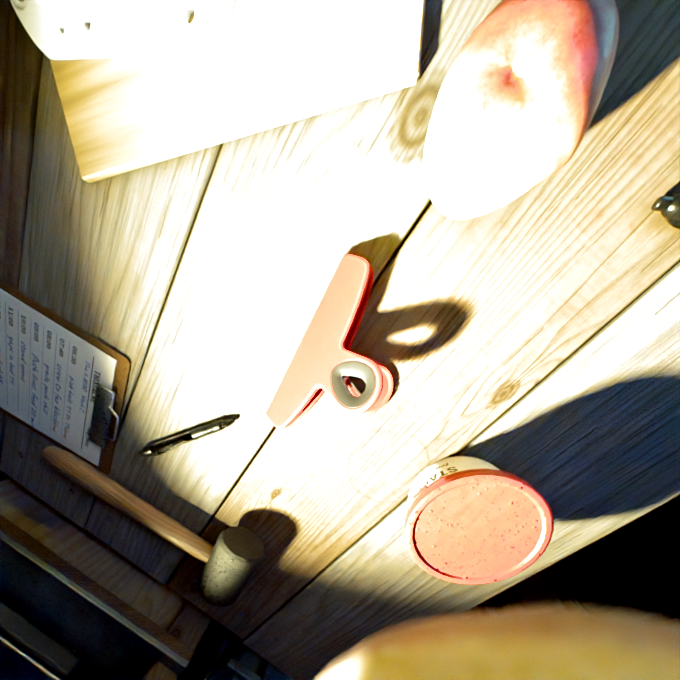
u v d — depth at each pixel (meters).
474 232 0.224
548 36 0.137
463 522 0.249
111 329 0.330
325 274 0.258
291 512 0.375
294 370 0.290
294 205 0.243
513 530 0.241
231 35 0.205
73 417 0.392
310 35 0.196
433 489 0.244
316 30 0.194
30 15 0.220
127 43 0.214
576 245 0.213
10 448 0.454
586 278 0.219
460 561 0.265
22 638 0.537
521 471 0.287
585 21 0.133
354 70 0.198
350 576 0.395
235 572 0.364
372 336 0.270
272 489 0.367
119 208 0.276
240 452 0.356
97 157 0.255
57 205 0.289
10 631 0.533
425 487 0.253
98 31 0.214
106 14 0.209
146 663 0.538
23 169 0.283
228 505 0.395
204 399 0.338
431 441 0.296
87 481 0.396
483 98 0.152
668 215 0.192
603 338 0.231
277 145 0.230
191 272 0.284
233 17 0.201
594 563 0.933
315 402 0.308
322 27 0.193
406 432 0.298
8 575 0.526
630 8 0.168
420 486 0.282
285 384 0.299
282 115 0.216
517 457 0.282
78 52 0.225
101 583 0.555
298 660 0.501
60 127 0.261
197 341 0.312
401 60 0.191
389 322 0.262
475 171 0.169
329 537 0.377
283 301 0.275
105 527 0.478
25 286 0.334
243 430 0.342
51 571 0.492
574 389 0.249
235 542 0.369
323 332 0.265
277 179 0.239
